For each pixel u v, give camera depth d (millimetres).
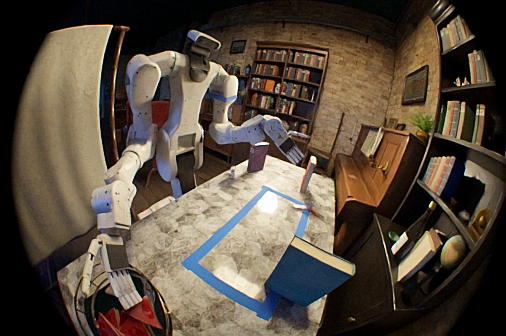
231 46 2337
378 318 203
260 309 274
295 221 646
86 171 365
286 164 1274
